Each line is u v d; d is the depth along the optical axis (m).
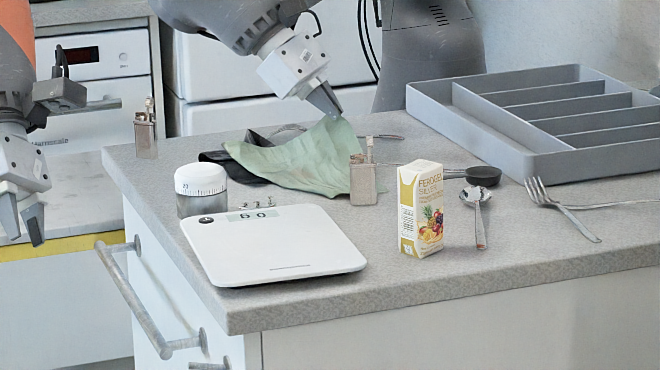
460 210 1.805
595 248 1.671
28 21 1.669
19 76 1.625
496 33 3.229
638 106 2.146
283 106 3.210
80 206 2.284
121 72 3.132
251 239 1.676
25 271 3.190
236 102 3.178
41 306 3.225
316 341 1.588
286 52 1.926
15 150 1.599
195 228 1.716
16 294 3.198
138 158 2.042
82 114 3.134
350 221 1.778
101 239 2.224
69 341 3.270
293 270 1.583
